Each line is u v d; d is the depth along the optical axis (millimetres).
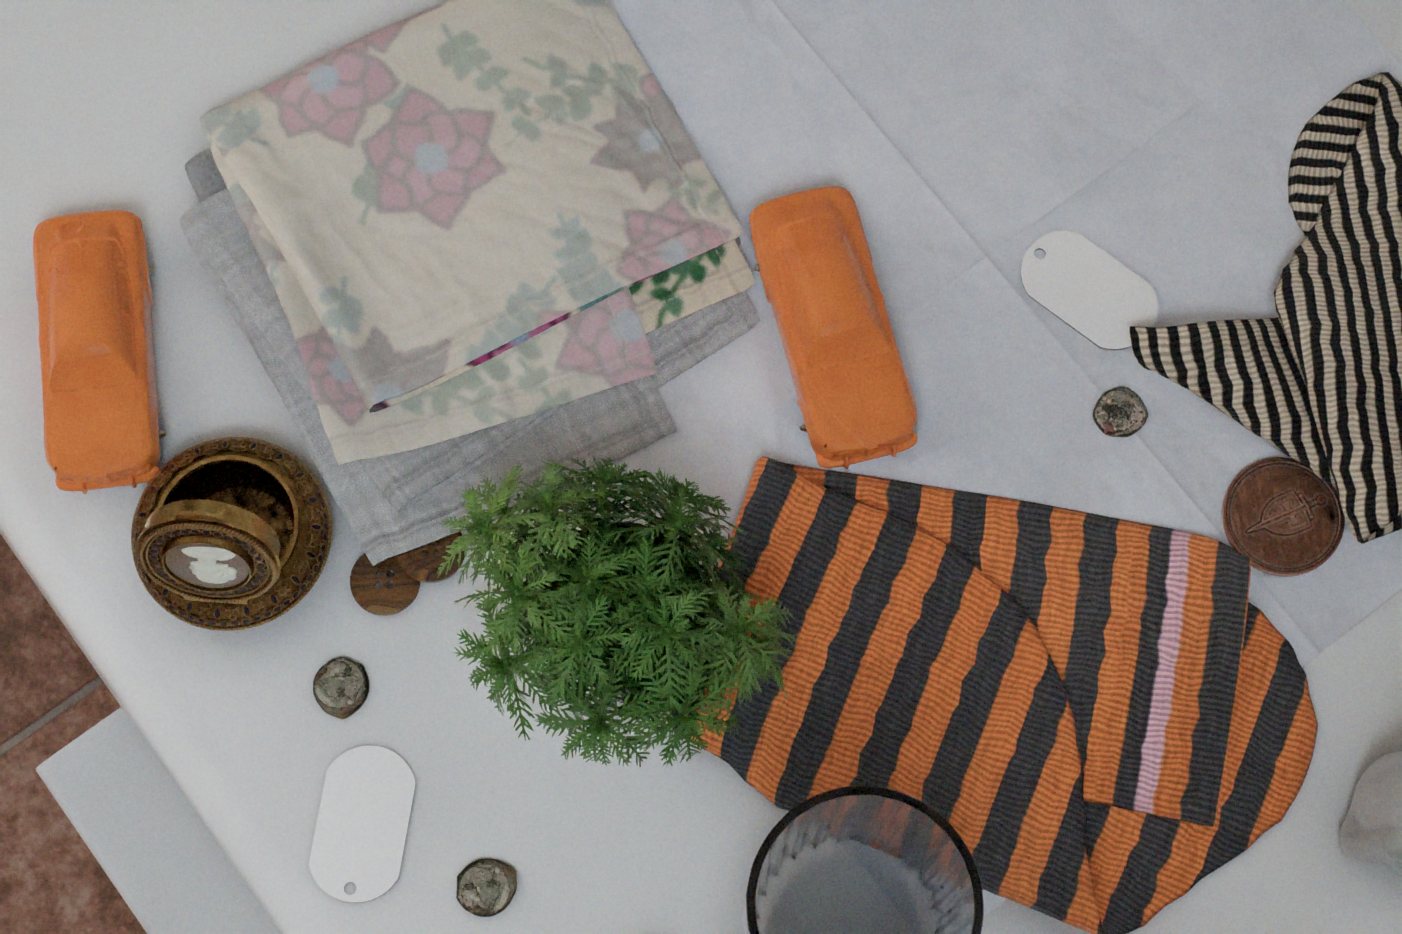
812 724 807
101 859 817
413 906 797
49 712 1670
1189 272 862
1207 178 872
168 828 819
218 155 859
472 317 841
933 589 822
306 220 846
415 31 868
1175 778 804
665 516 749
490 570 746
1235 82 883
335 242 847
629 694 747
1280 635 823
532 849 803
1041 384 850
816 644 816
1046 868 786
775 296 837
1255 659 819
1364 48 887
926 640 816
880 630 817
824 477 836
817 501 825
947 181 871
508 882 797
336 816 804
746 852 803
